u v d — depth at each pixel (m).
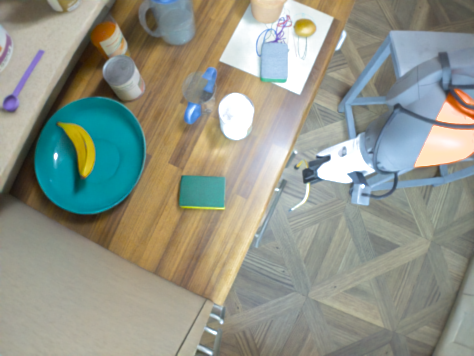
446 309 1.722
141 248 0.891
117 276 0.669
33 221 0.754
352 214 1.805
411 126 0.575
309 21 0.949
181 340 0.473
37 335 0.281
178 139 0.937
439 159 0.582
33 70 0.553
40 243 0.604
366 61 1.944
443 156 0.572
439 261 1.765
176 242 0.894
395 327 1.710
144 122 0.944
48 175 0.879
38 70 0.553
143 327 0.453
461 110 0.536
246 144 0.935
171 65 0.971
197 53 0.977
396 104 0.581
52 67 0.554
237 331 1.709
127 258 0.886
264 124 0.944
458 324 1.507
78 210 0.842
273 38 0.985
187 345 0.468
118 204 0.908
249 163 0.927
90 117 0.921
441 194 1.823
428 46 1.157
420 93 0.556
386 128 0.607
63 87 0.961
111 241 0.893
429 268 1.759
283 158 0.930
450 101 0.543
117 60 0.862
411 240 1.783
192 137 0.938
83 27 0.569
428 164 0.609
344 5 1.007
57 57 0.557
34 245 0.569
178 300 0.719
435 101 0.548
